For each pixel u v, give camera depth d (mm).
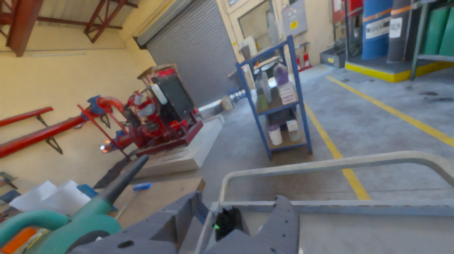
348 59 2726
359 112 1617
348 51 2557
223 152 2237
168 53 5280
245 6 3850
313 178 1196
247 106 3667
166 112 2393
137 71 5620
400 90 1618
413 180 887
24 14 2394
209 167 2055
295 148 1592
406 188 870
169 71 4395
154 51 5387
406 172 938
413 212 204
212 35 4558
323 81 2820
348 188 1013
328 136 1519
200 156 2234
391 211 214
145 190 566
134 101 2447
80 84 3888
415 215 207
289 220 63
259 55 1065
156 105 2491
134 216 454
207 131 2748
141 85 5639
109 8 4087
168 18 4384
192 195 95
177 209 77
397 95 1572
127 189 650
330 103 2041
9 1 2697
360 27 2748
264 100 1298
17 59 3015
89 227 289
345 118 1637
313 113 2021
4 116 2720
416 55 1531
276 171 367
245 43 1194
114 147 3800
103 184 3481
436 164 234
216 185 1664
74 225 275
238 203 331
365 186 976
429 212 197
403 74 1708
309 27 3733
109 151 4475
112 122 4392
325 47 3869
